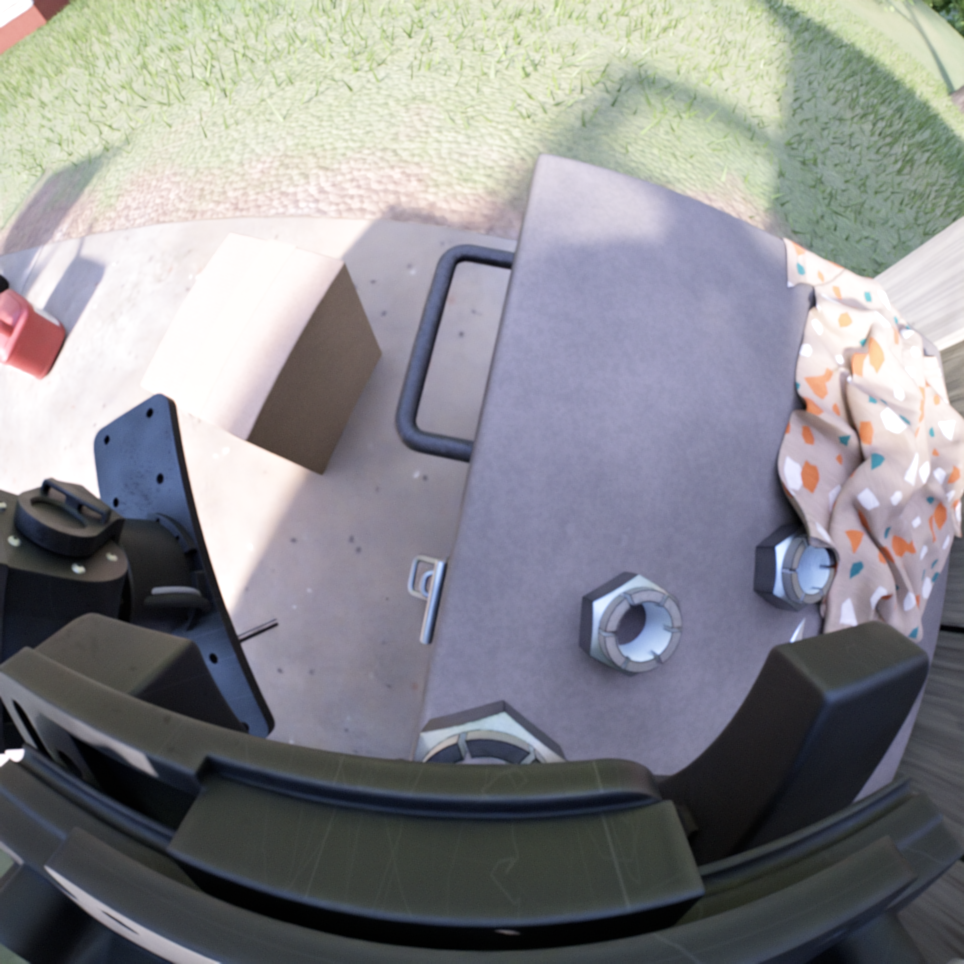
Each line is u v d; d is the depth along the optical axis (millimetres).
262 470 740
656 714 206
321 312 488
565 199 243
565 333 230
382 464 751
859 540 200
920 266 275
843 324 223
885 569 188
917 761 195
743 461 226
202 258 791
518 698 205
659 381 229
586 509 219
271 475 739
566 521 217
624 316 233
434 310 240
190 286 781
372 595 722
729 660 211
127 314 768
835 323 226
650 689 208
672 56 1002
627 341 231
